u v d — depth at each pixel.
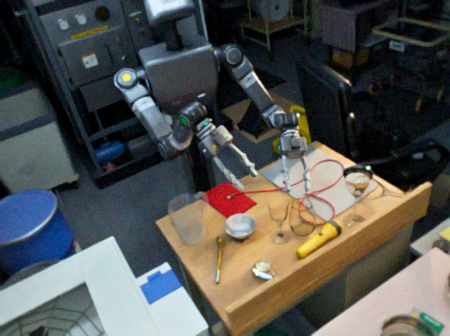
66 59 2.742
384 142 2.167
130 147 3.621
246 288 1.213
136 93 1.581
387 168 2.181
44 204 1.953
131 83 1.584
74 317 1.250
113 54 2.889
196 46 1.610
